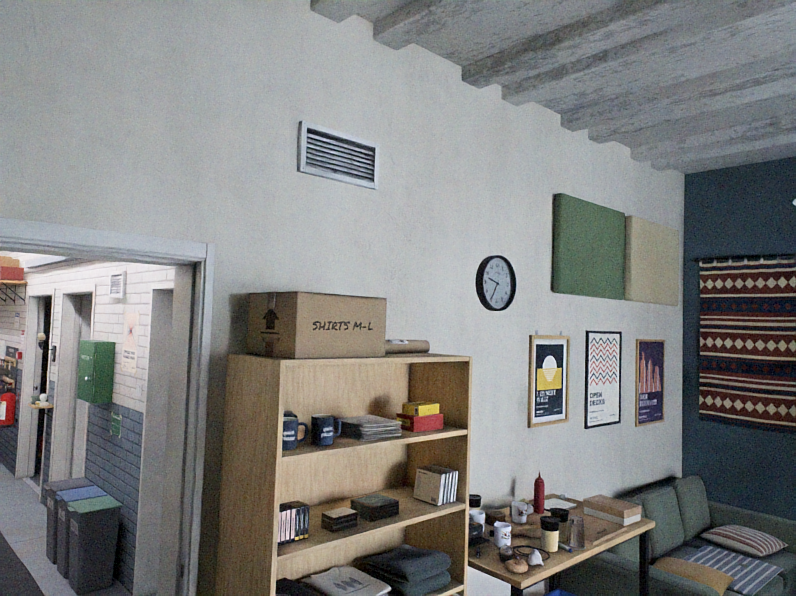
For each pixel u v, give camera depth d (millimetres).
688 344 4787
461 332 2968
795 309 4233
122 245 1854
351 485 2444
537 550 2430
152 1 1943
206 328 2037
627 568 3199
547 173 3513
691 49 2599
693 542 4081
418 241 2766
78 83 1789
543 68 2983
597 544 2668
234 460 1993
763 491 4354
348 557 2429
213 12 2086
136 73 1904
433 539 2520
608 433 3974
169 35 1978
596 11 2443
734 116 3570
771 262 4364
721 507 4372
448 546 2456
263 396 1879
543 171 3484
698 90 3033
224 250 2100
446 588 2348
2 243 1694
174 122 1985
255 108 2192
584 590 3349
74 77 1782
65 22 1769
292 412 2098
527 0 2375
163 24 1966
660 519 3816
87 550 3964
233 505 1980
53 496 4440
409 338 2719
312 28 2371
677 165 4381
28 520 5338
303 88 2338
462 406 2442
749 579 3477
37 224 1700
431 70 2840
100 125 1829
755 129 3659
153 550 3992
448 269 2907
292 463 2251
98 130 1825
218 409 2078
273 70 2246
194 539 2002
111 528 4061
